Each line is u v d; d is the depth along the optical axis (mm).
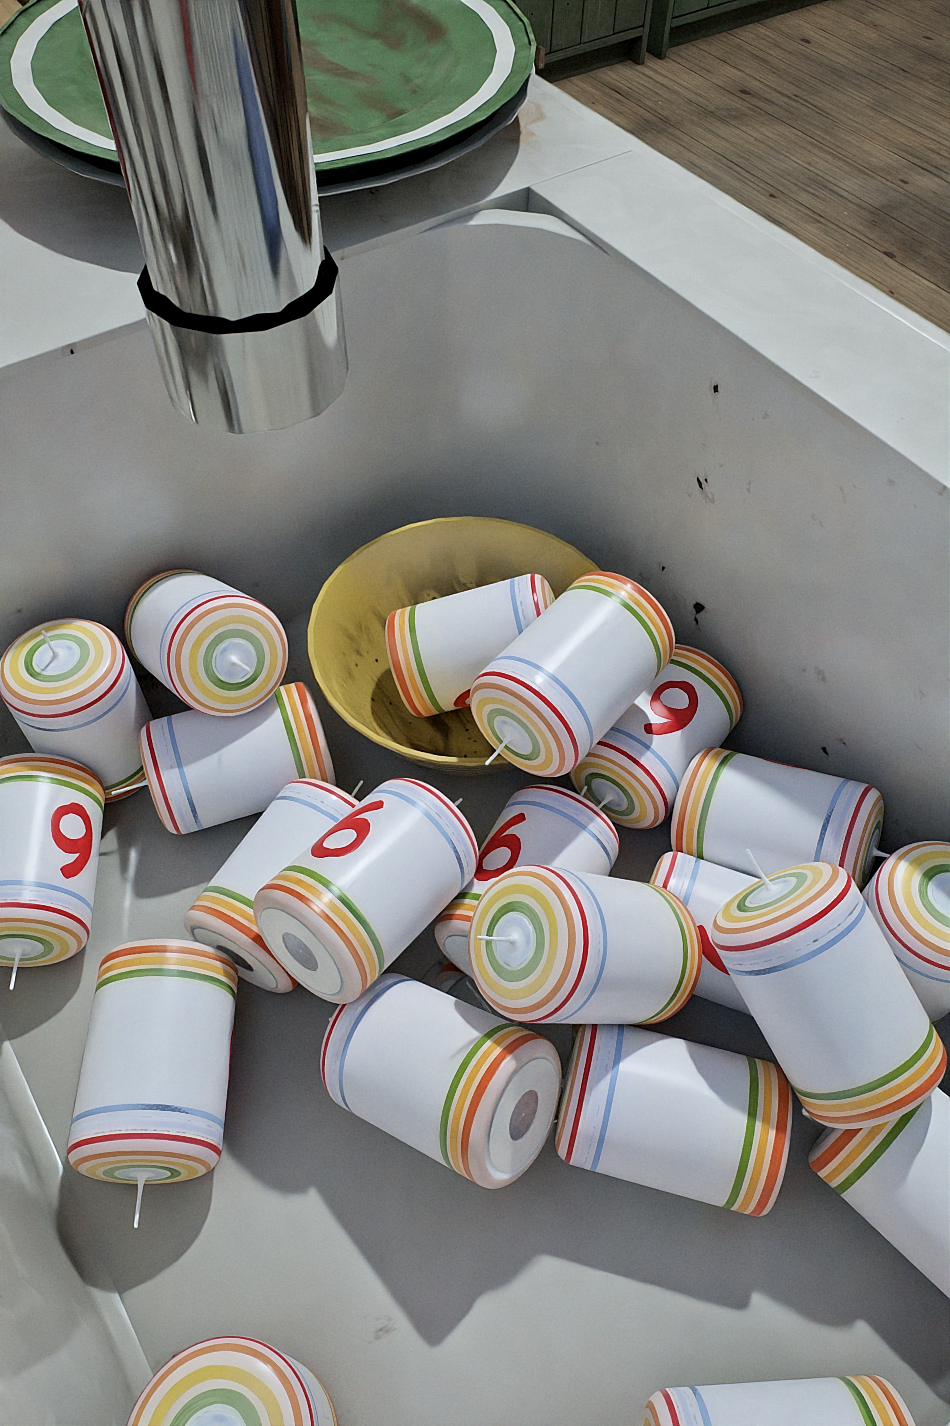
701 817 446
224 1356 298
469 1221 394
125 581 486
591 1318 375
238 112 100
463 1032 367
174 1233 389
